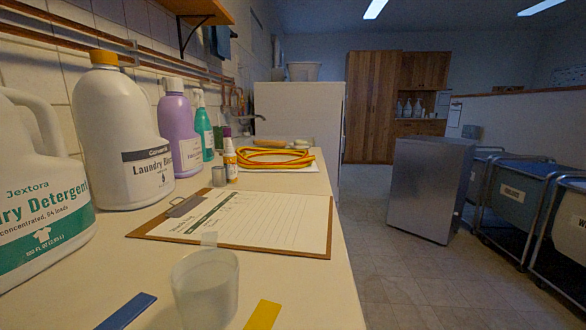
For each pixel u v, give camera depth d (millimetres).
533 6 3153
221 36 1171
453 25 4003
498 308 1320
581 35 3619
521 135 2102
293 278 278
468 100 2820
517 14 3397
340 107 1798
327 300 247
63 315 228
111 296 251
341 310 235
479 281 1524
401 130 4318
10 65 424
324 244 339
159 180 493
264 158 919
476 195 1995
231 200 496
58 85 506
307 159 764
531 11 3248
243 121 1906
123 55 617
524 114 2077
